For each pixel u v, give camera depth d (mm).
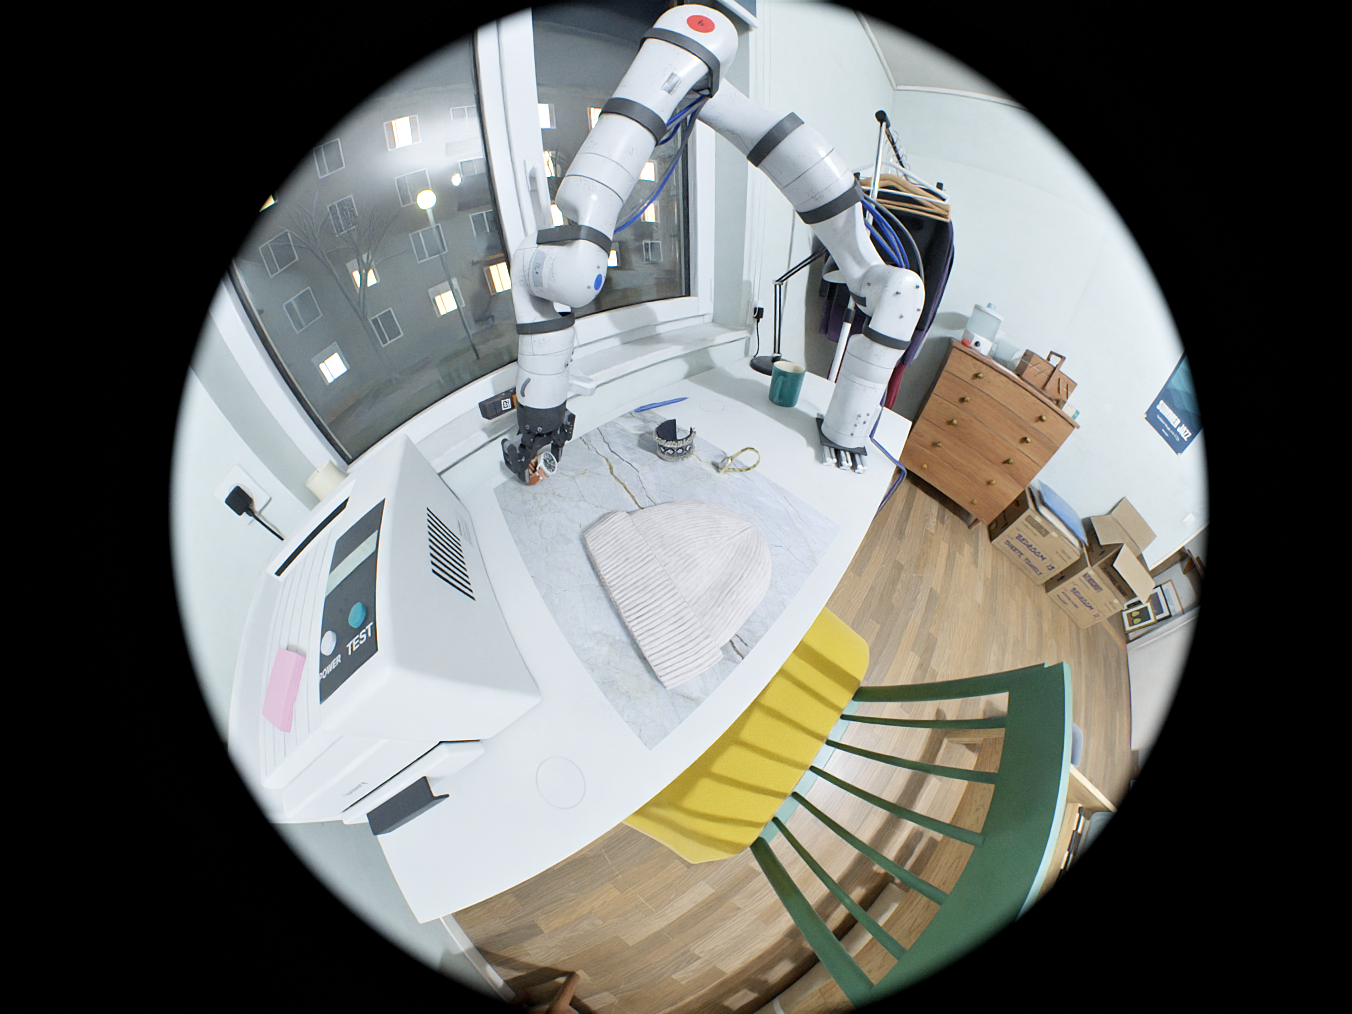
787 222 558
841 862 351
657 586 282
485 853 96
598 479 443
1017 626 749
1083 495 591
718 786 314
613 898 307
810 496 410
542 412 306
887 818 420
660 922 251
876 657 833
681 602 269
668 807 284
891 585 1028
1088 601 509
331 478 213
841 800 510
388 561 120
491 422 399
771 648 266
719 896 324
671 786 304
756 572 287
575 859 394
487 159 158
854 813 467
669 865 409
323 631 71
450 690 113
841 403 409
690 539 314
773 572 326
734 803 293
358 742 64
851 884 279
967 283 714
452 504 320
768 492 416
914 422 1285
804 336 1067
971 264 626
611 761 191
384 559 117
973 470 1011
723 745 359
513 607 295
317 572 128
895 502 1360
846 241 220
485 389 452
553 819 142
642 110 78
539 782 166
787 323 912
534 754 186
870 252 235
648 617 264
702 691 239
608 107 72
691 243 554
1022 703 107
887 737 624
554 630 280
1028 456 702
